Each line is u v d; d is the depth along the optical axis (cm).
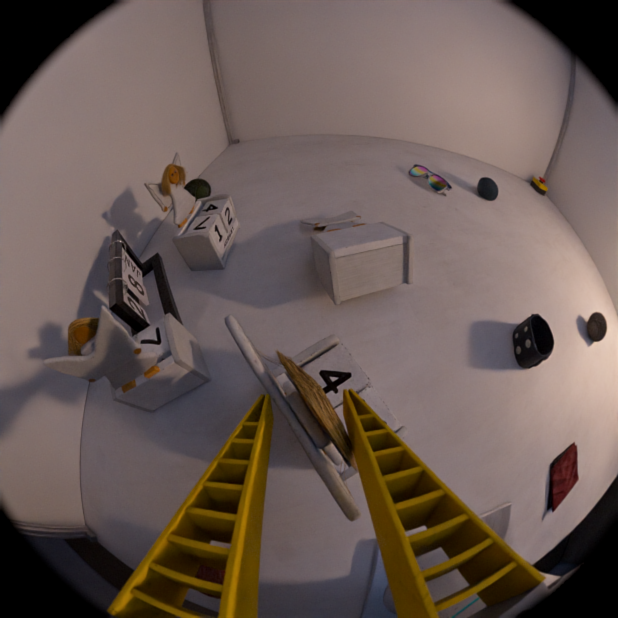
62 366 10.2
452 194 47.0
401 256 26.9
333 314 30.8
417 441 21.8
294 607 9.6
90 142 17.1
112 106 17.0
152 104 27.4
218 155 67.0
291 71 47.2
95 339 11.8
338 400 18.1
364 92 53.3
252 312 31.6
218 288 34.1
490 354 26.2
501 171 63.3
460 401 23.6
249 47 36.0
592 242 35.7
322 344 20.1
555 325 26.9
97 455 19.4
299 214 42.3
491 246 37.2
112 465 19.2
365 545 15.5
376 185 47.8
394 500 5.2
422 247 36.7
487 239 38.3
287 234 39.4
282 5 19.0
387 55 37.2
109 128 19.8
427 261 35.0
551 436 17.4
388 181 49.0
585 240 40.1
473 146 61.3
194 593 8.9
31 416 10.4
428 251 36.2
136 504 16.6
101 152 21.0
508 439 19.6
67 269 21.1
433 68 36.9
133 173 32.0
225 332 30.2
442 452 20.7
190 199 31.5
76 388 22.4
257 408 9.5
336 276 25.7
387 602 8.3
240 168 57.2
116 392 18.0
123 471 19.1
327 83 51.5
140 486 18.4
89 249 25.7
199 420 24.1
